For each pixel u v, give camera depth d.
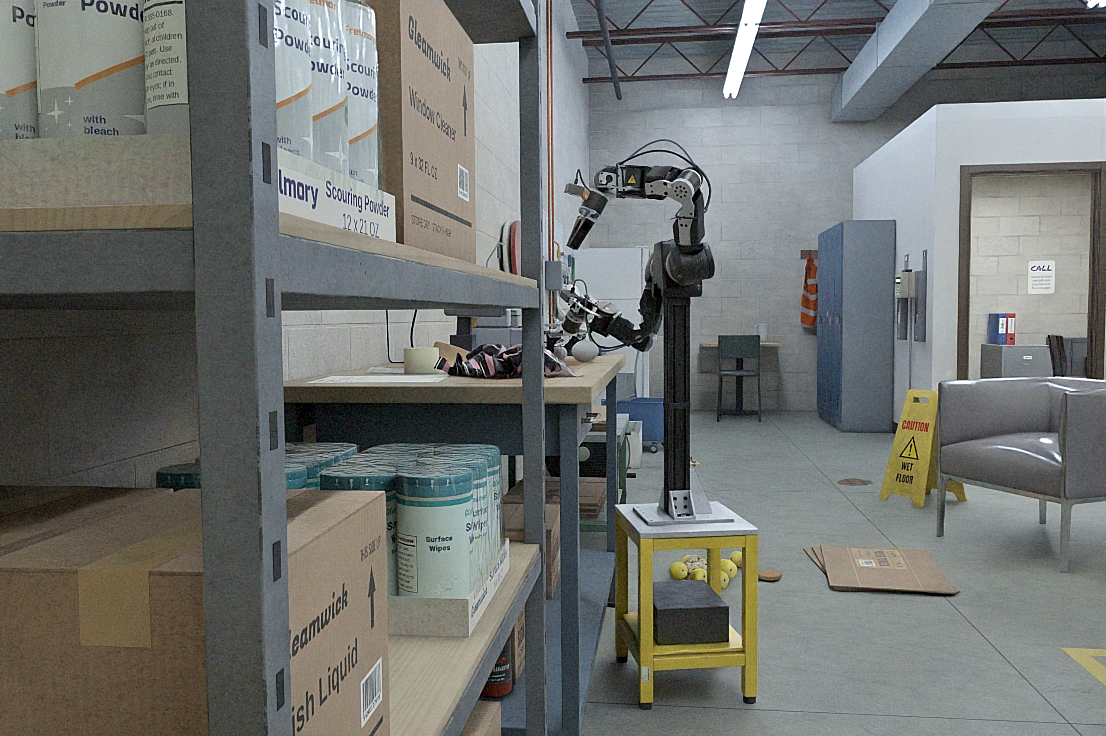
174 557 0.618
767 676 2.625
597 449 4.635
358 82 0.802
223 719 0.520
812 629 3.013
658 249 2.507
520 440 1.849
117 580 0.588
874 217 8.693
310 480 1.339
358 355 2.527
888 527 4.441
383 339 2.750
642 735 2.263
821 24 7.490
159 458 1.536
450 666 1.091
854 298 7.943
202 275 0.506
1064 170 6.619
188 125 0.570
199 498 0.822
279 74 0.650
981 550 3.997
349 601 0.750
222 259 0.504
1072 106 6.588
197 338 0.509
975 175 6.723
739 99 9.776
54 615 0.594
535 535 1.672
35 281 0.523
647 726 2.312
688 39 9.112
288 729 0.547
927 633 2.966
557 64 7.142
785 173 9.761
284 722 0.541
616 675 2.641
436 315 3.383
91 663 0.593
